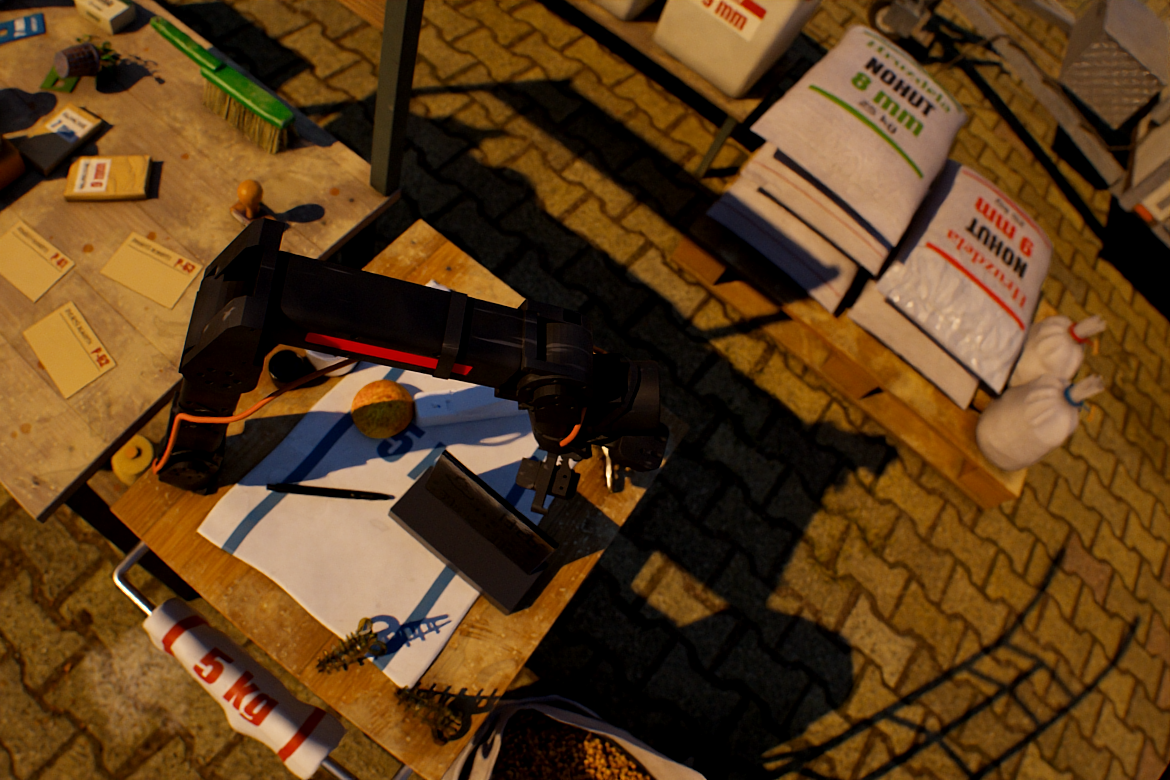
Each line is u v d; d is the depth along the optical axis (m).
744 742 1.625
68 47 0.955
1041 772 1.805
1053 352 1.995
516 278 1.971
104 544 1.399
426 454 0.913
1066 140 3.252
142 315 0.834
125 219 0.876
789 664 1.741
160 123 0.949
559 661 1.589
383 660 0.796
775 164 1.865
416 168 2.027
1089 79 2.469
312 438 0.876
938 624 1.907
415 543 0.863
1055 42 3.729
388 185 0.988
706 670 1.676
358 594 0.819
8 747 1.176
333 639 0.790
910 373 2.056
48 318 0.793
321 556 0.823
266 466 0.845
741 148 2.454
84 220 0.858
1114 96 2.452
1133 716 1.973
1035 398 1.852
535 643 0.856
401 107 0.870
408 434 0.915
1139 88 2.375
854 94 1.715
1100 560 2.192
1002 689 1.880
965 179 2.015
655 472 0.996
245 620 0.769
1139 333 2.778
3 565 1.311
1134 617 2.135
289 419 0.879
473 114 2.172
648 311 2.056
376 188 1.000
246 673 0.823
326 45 2.127
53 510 0.726
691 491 1.859
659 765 1.038
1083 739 1.890
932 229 1.877
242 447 0.848
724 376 2.035
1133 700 2.001
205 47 1.025
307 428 0.879
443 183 2.035
